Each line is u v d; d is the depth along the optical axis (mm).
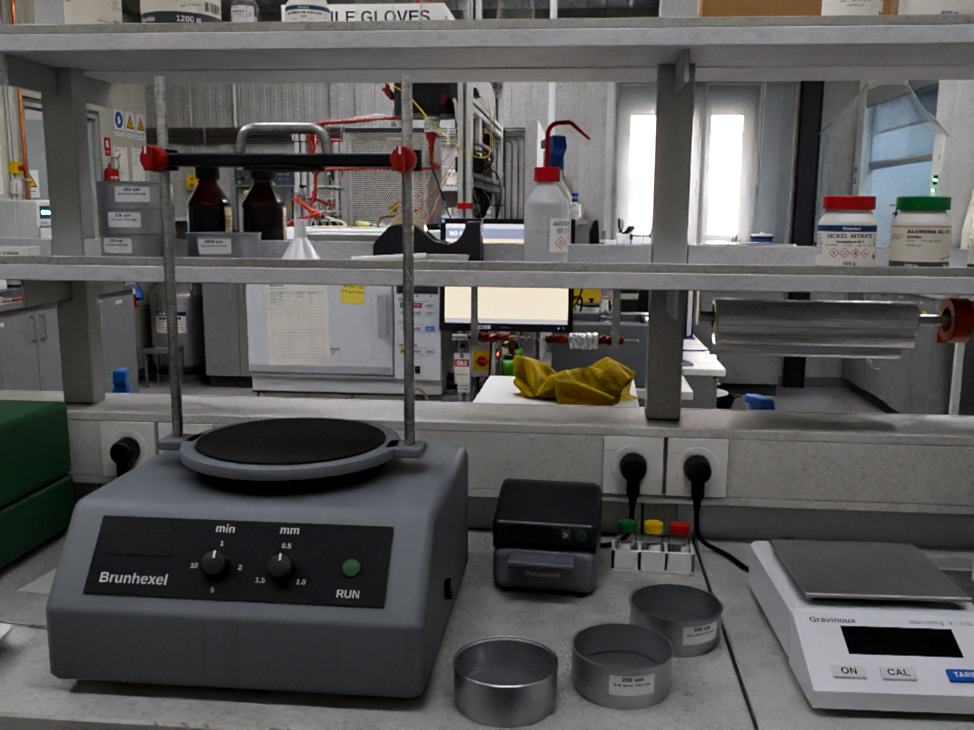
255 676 899
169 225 1046
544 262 1203
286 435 1092
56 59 1282
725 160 7159
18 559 1276
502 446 1340
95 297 1442
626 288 1197
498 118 4012
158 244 1293
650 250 1324
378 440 1071
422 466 1092
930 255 1181
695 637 1005
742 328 1430
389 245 1284
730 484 1318
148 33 1199
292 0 1243
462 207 2965
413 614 881
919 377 5695
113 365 5727
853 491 1303
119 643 907
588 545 1143
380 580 896
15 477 1230
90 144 6845
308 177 3580
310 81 1483
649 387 1359
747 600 1160
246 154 1008
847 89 7077
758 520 1378
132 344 5964
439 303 2984
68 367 1438
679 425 1332
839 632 944
